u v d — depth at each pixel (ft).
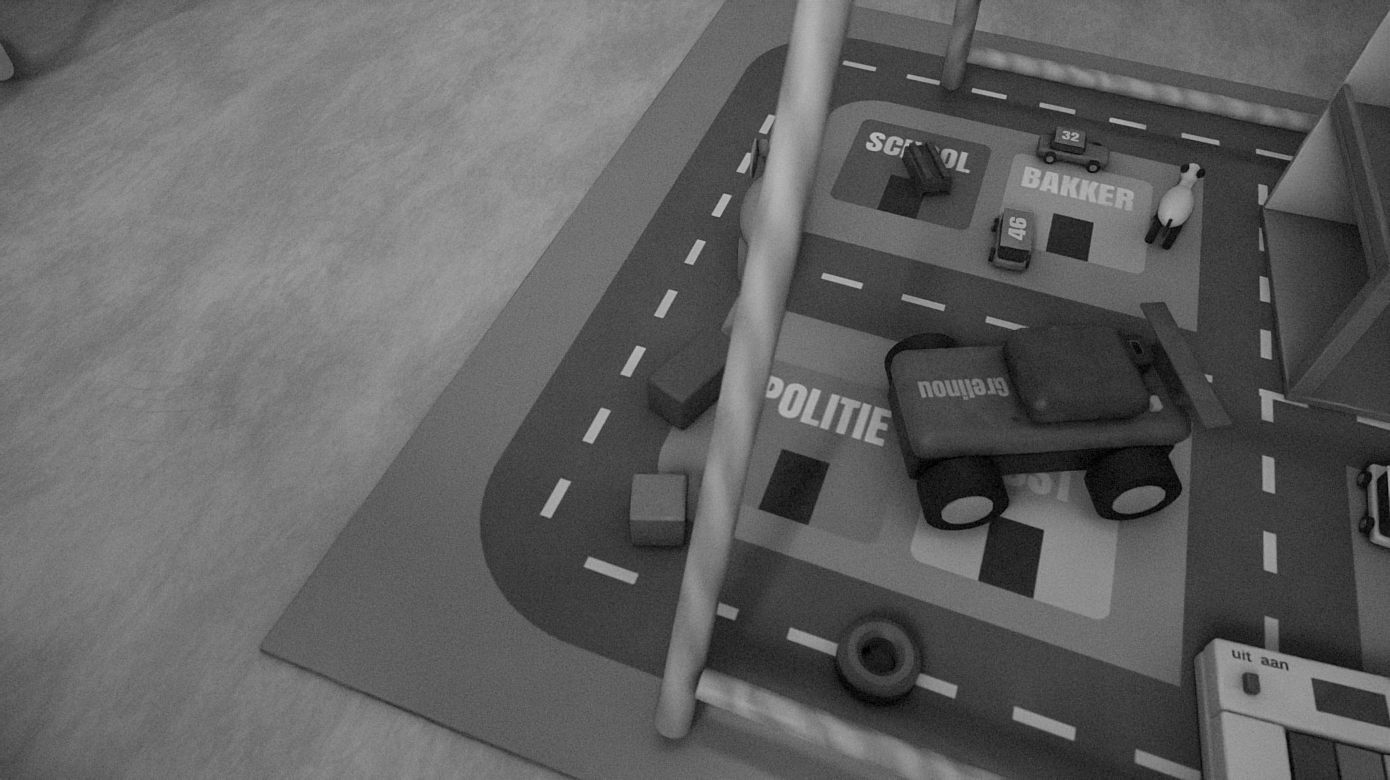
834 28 1.273
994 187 3.124
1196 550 2.245
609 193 3.069
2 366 2.573
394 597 2.129
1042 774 1.903
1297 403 2.545
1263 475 2.389
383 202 3.049
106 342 2.637
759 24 3.771
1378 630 2.120
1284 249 2.906
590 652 2.053
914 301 2.771
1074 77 3.202
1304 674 1.927
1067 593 2.165
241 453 2.401
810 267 2.858
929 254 2.905
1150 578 2.194
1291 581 2.196
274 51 3.616
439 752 1.929
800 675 2.028
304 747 1.930
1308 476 2.390
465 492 2.314
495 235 2.955
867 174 3.157
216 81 3.478
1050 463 2.252
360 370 2.587
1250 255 2.929
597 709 1.972
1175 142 3.305
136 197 3.043
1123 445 2.184
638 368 2.584
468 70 3.555
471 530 2.245
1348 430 2.488
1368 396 2.527
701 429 2.452
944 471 2.158
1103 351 2.181
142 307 2.727
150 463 2.376
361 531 2.238
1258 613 2.142
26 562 2.191
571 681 2.010
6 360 2.588
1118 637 2.098
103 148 3.206
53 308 2.718
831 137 3.288
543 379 2.552
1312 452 2.439
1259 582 2.193
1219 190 3.135
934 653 2.066
